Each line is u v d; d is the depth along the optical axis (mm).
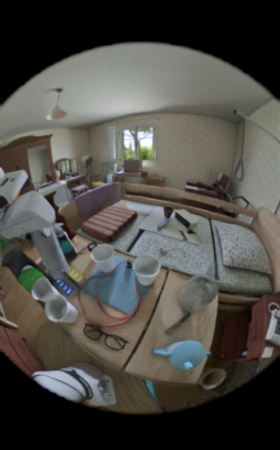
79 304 278
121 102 1262
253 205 1098
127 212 1088
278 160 415
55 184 1886
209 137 1751
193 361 92
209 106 980
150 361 148
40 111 588
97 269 400
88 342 180
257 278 488
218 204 1094
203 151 2030
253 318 295
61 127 1776
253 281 480
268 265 471
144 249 789
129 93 942
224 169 2030
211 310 259
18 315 447
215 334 563
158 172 2839
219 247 790
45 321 573
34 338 345
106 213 1067
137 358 157
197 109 1262
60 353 141
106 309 279
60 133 1883
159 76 458
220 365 254
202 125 1634
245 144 1117
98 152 3125
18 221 131
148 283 344
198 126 1694
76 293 309
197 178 2489
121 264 427
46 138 1321
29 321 476
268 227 645
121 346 186
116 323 245
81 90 570
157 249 793
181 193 1231
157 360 150
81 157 3005
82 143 2767
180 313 269
